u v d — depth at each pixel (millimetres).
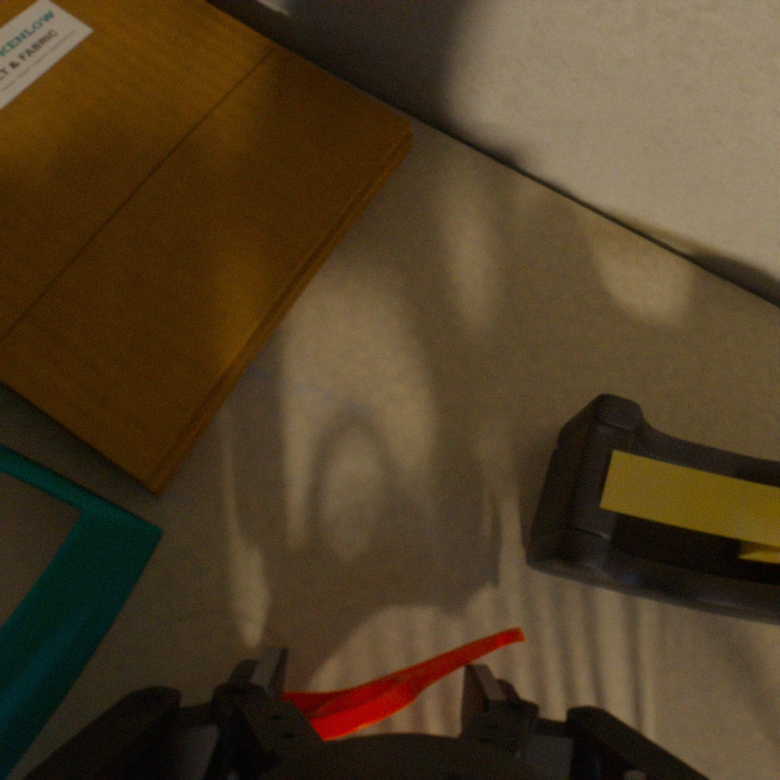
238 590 202
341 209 262
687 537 242
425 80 313
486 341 282
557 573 226
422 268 290
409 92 324
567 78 281
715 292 329
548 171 330
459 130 331
